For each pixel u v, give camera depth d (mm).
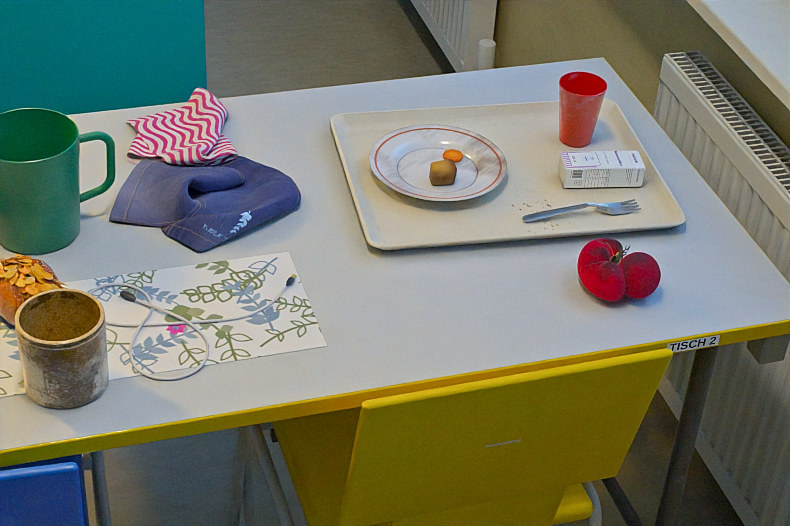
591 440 1828
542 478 1871
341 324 1863
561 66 2422
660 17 2734
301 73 3818
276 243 1991
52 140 1965
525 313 1902
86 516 1963
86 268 1925
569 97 2165
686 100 2458
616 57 2943
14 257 1812
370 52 3927
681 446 2124
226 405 1733
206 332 1835
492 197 2105
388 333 1855
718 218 2099
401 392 1786
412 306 1900
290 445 2084
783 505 2322
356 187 2092
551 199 2109
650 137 2262
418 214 2061
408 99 2311
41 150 1977
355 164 2151
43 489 1532
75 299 1732
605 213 2089
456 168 2099
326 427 2116
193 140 2151
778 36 2201
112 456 2684
